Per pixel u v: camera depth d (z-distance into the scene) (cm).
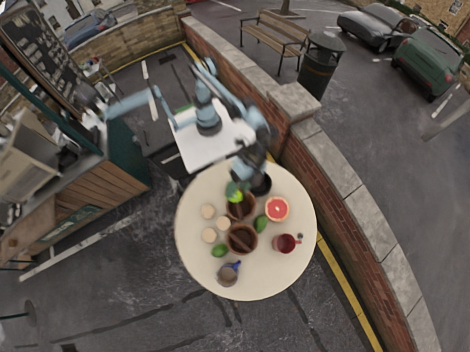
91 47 226.0
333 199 126.4
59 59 55.3
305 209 71.7
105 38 230.8
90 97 35.7
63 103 58.8
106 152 97.4
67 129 63.8
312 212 71.1
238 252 57.2
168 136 129.6
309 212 71.1
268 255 64.2
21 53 26.5
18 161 54.8
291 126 134.7
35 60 36.0
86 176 97.6
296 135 133.6
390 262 88.5
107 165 103.7
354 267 128.6
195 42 277.2
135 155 156.2
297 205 72.5
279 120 142.2
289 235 60.4
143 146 126.2
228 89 242.3
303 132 132.2
